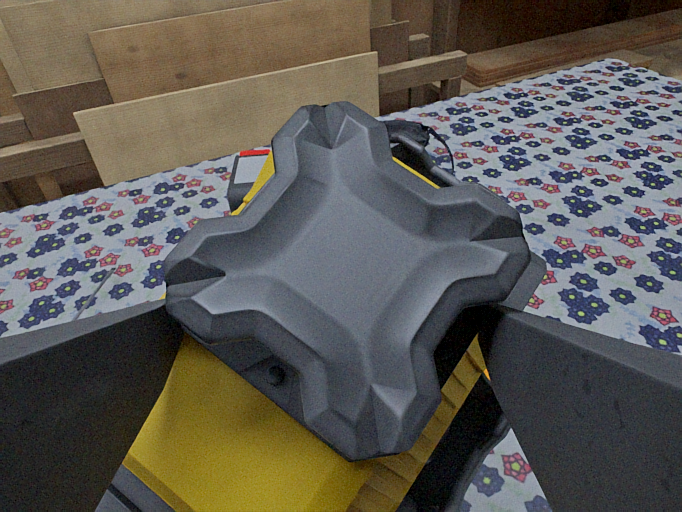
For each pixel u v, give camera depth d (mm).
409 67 1063
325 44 1106
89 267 504
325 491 102
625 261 463
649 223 506
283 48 1073
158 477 101
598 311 417
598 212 526
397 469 112
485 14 1540
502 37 1619
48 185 1204
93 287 479
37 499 65
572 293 435
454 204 93
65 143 867
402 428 81
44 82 941
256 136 994
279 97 969
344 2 1072
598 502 68
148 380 92
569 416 74
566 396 75
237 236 91
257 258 91
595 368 68
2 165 847
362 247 93
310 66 959
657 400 57
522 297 122
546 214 529
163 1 947
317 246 93
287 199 94
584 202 542
